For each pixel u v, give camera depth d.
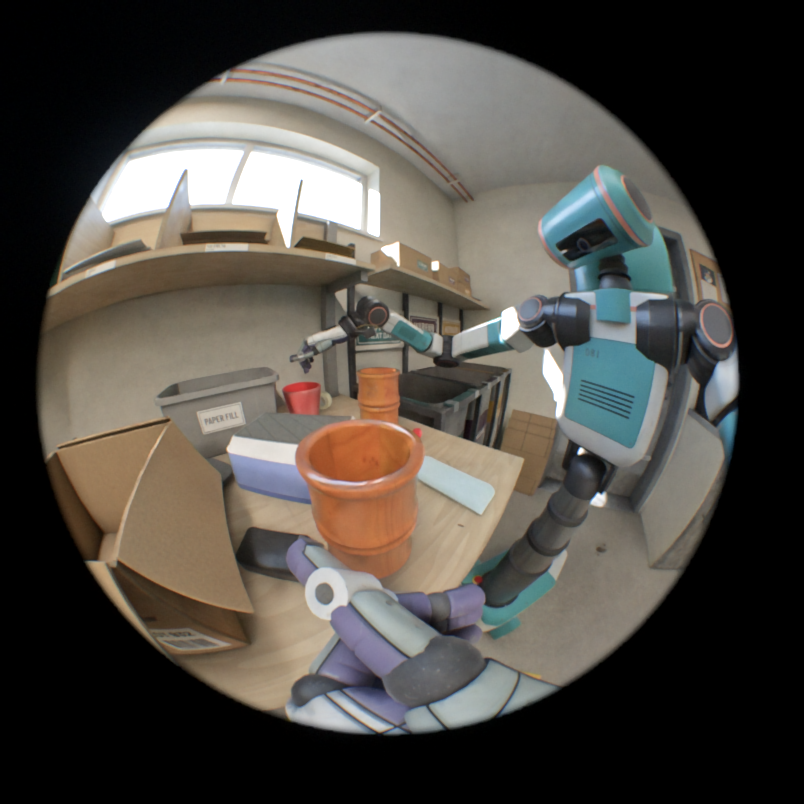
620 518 0.498
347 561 0.130
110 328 0.148
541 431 1.120
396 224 0.850
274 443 0.232
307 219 0.536
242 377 0.467
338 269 0.469
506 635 0.239
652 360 0.099
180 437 0.135
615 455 0.166
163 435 0.104
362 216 0.807
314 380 0.723
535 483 1.089
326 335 0.441
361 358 0.867
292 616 0.077
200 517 0.087
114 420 0.181
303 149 0.439
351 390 0.817
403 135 0.530
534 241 0.899
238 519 0.177
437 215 1.088
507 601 0.329
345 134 0.454
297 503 0.232
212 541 0.078
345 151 0.513
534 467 1.117
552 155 0.330
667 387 0.384
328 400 0.583
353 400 0.685
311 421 0.303
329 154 0.518
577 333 0.230
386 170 0.701
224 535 0.097
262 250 0.284
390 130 0.490
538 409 1.153
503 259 1.112
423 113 0.336
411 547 0.168
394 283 0.738
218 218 0.306
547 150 0.313
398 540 0.127
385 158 0.666
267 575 0.110
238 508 0.196
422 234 1.009
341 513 0.107
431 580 0.129
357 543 0.112
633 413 0.137
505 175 0.721
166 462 0.088
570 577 0.375
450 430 0.660
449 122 0.376
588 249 0.148
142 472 0.053
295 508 0.222
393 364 1.021
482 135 0.416
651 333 0.090
